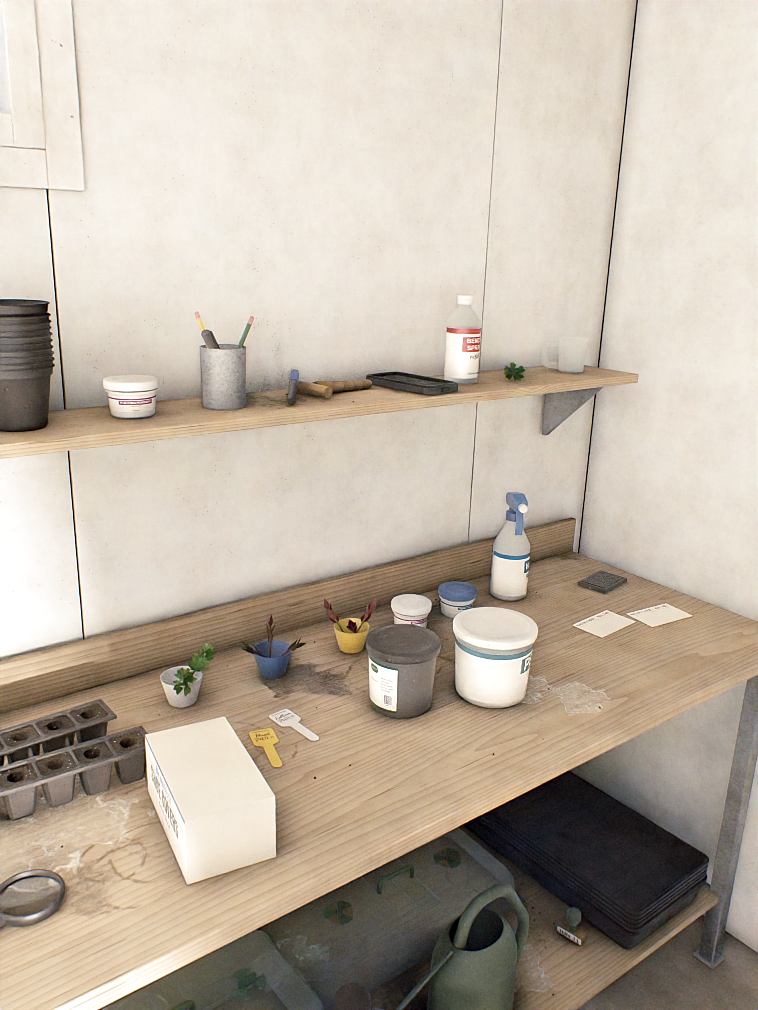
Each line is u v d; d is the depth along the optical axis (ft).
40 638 4.839
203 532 5.301
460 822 4.054
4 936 3.235
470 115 5.718
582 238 6.677
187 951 3.229
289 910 3.505
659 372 6.730
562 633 5.890
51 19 4.059
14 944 3.201
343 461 5.819
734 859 6.467
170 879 3.545
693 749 7.042
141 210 4.566
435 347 6.054
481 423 6.527
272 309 5.193
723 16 5.880
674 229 6.430
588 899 6.157
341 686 5.107
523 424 6.816
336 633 5.491
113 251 4.532
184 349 4.916
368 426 5.872
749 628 6.056
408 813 3.997
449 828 4.014
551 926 6.209
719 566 6.581
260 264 5.068
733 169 5.996
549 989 5.684
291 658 5.427
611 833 6.921
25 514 4.608
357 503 5.989
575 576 6.906
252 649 5.077
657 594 6.599
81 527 4.817
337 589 5.951
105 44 4.250
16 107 4.050
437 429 6.268
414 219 5.660
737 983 6.578
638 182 6.610
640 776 7.534
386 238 5.564
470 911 5.179
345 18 4.993
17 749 4.070
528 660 4.901
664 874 6.487
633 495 7.115
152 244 4.649
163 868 3.605
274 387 5.342
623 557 7.300
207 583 5.414
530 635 4.834
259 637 5.649
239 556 5.507
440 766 4.361
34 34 4.017
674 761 7.215
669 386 6.679
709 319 6.321
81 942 3.219
